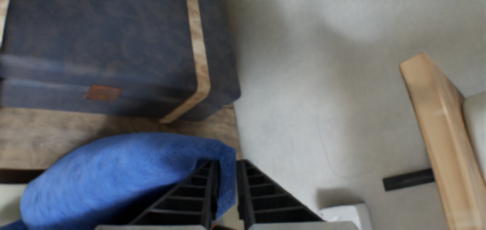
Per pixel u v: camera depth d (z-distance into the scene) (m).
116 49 0.363
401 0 0.416
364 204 0.430
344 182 0.466
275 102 0.599
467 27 0.345
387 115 0.422
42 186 0.250
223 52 0.506
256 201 0.091
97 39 0.348
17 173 0.473
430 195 0.367
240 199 0.101
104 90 0.371
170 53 0.423
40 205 0.244
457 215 0.139
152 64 0.395
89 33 0.343
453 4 0.359
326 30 0.518
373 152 0.434
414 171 0.386
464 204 0.137
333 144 0.488
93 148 0.198
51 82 0.334
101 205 0.191
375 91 0.439
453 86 0.214
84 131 0.442
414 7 0.400
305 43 0.552
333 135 0.489
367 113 0.447
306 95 0.540
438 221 0.355
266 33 0.639
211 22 0.510
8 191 0.330
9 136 0.364
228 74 0.496
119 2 0.388
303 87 0.547
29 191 0.292
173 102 0.470
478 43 0.334
